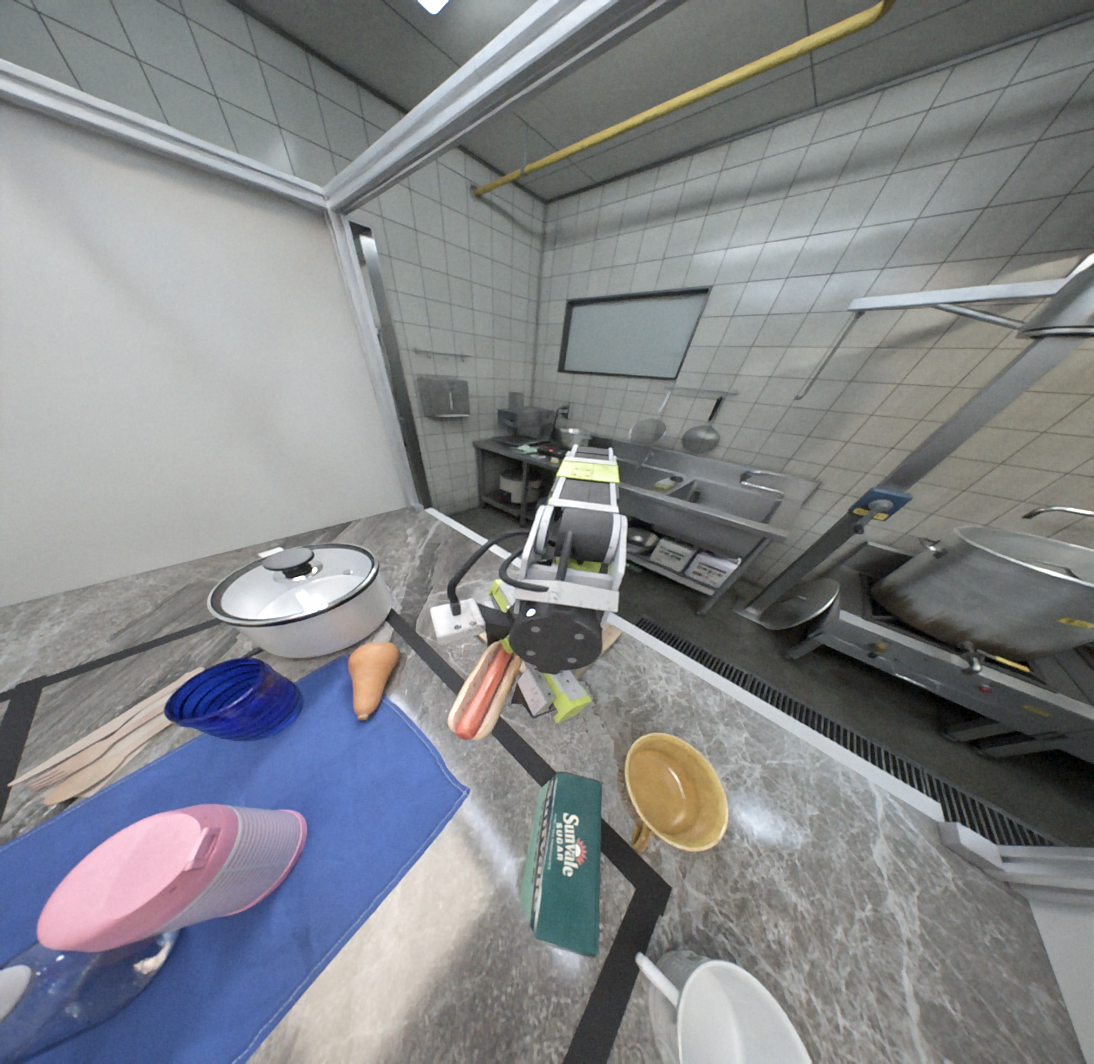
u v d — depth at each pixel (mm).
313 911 254
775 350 1327
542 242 1758
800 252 1150
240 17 827
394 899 264
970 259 936
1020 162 824
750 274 1265
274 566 398
